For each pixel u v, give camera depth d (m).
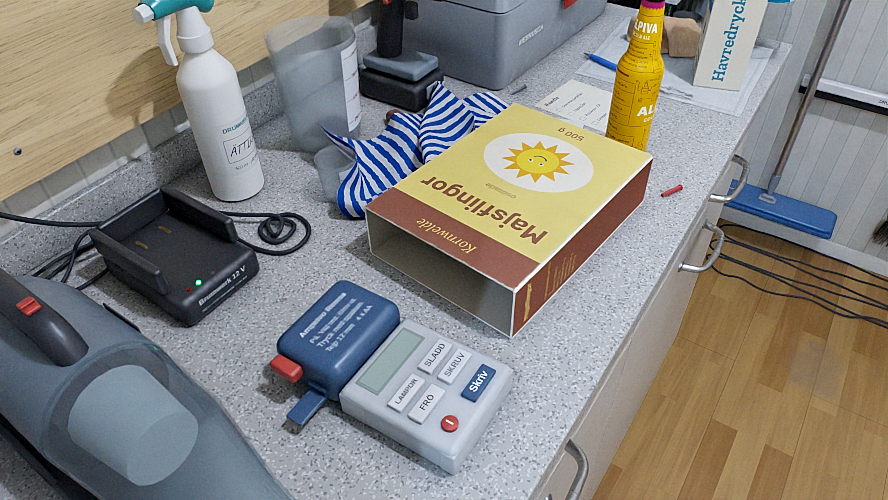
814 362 1.651
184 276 0.624
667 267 0.682
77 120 0.652
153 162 0.768
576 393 0.553
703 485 1.410
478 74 0.950
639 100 0.731
